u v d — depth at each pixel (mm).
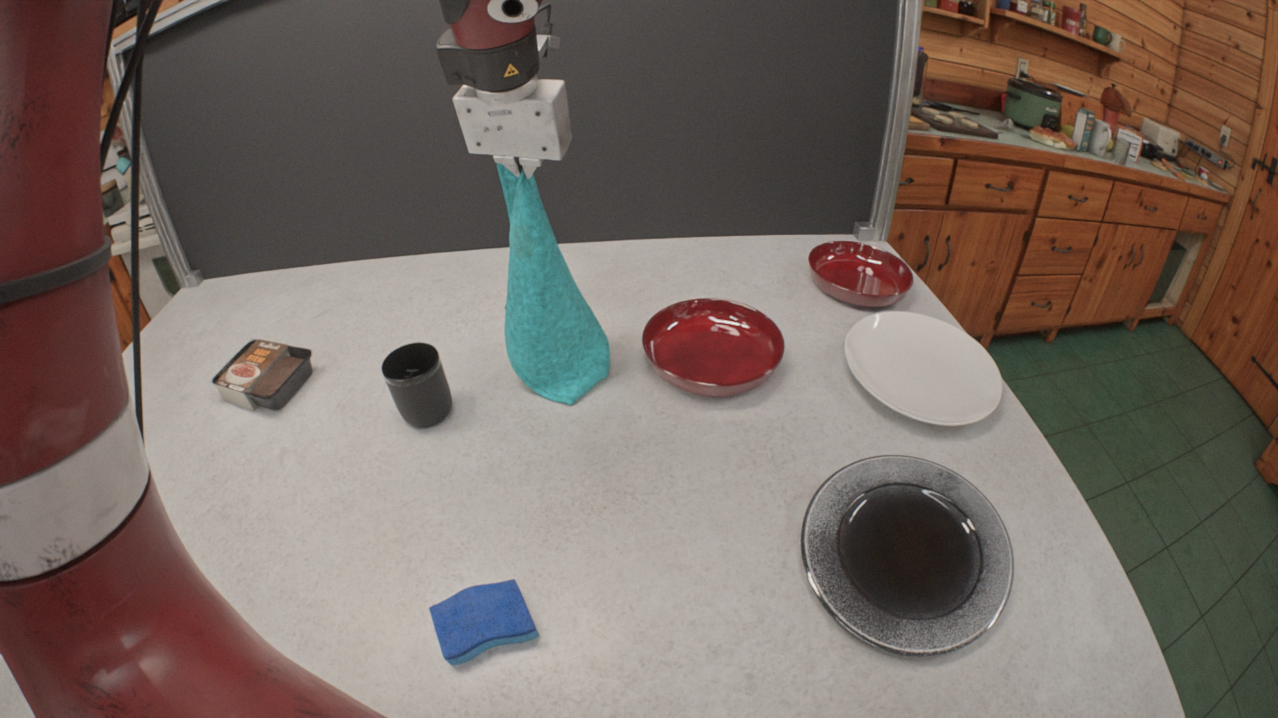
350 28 841
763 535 555
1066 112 1566
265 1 772
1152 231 1498
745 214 1133
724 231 1157
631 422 714
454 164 1037
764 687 407
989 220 1477
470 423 720
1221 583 727
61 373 85
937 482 564
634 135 1021
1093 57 1602
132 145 152
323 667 412
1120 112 1753
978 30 1613
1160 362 1658
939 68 1731
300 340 899
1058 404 1557
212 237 1082
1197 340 1700
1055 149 1350
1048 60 1651
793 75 947
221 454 653
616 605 494
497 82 476
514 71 471
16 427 67
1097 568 422
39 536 70
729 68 941
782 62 931
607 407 740
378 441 690
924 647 394
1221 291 1494
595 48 912
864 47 904
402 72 910
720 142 1034
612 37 900
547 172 1061
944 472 572
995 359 1807
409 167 1033
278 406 729
